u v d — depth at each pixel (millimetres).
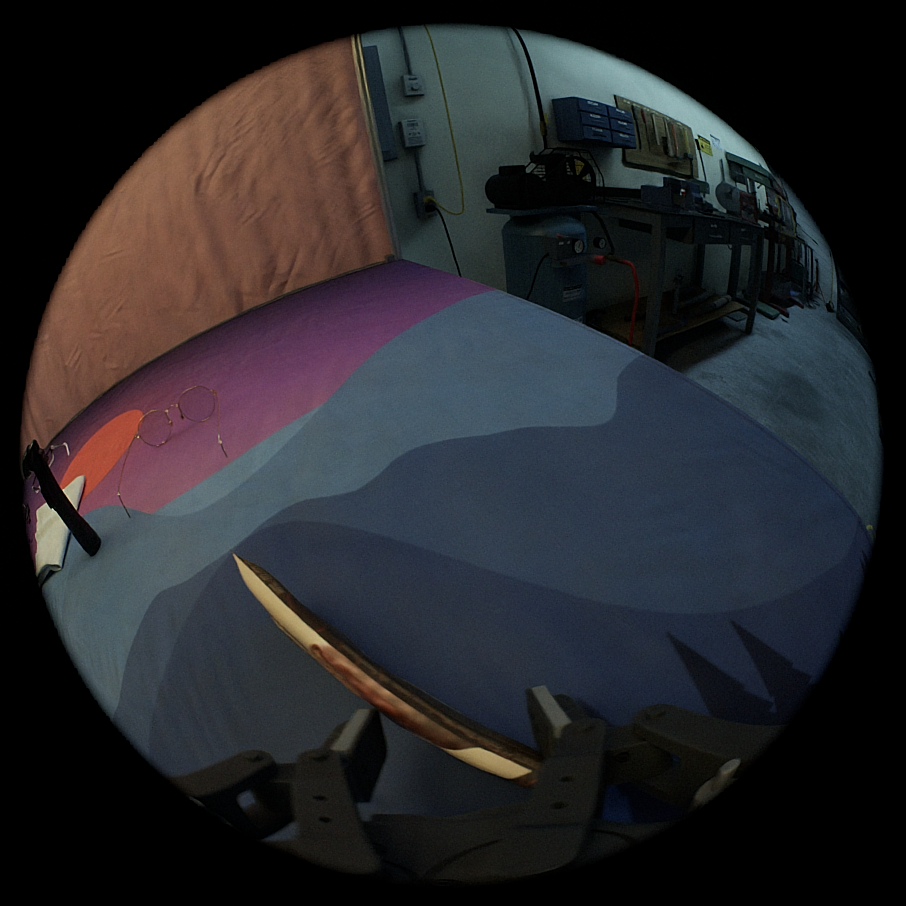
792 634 125
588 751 61
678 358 1872
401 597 197
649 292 1382
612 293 2049
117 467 351
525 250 1269
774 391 1543
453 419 310
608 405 297
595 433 274
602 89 1131
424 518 237
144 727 121
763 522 186
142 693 143
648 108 1247
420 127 1054
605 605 175
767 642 130
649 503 218
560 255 1150
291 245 715
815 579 141
